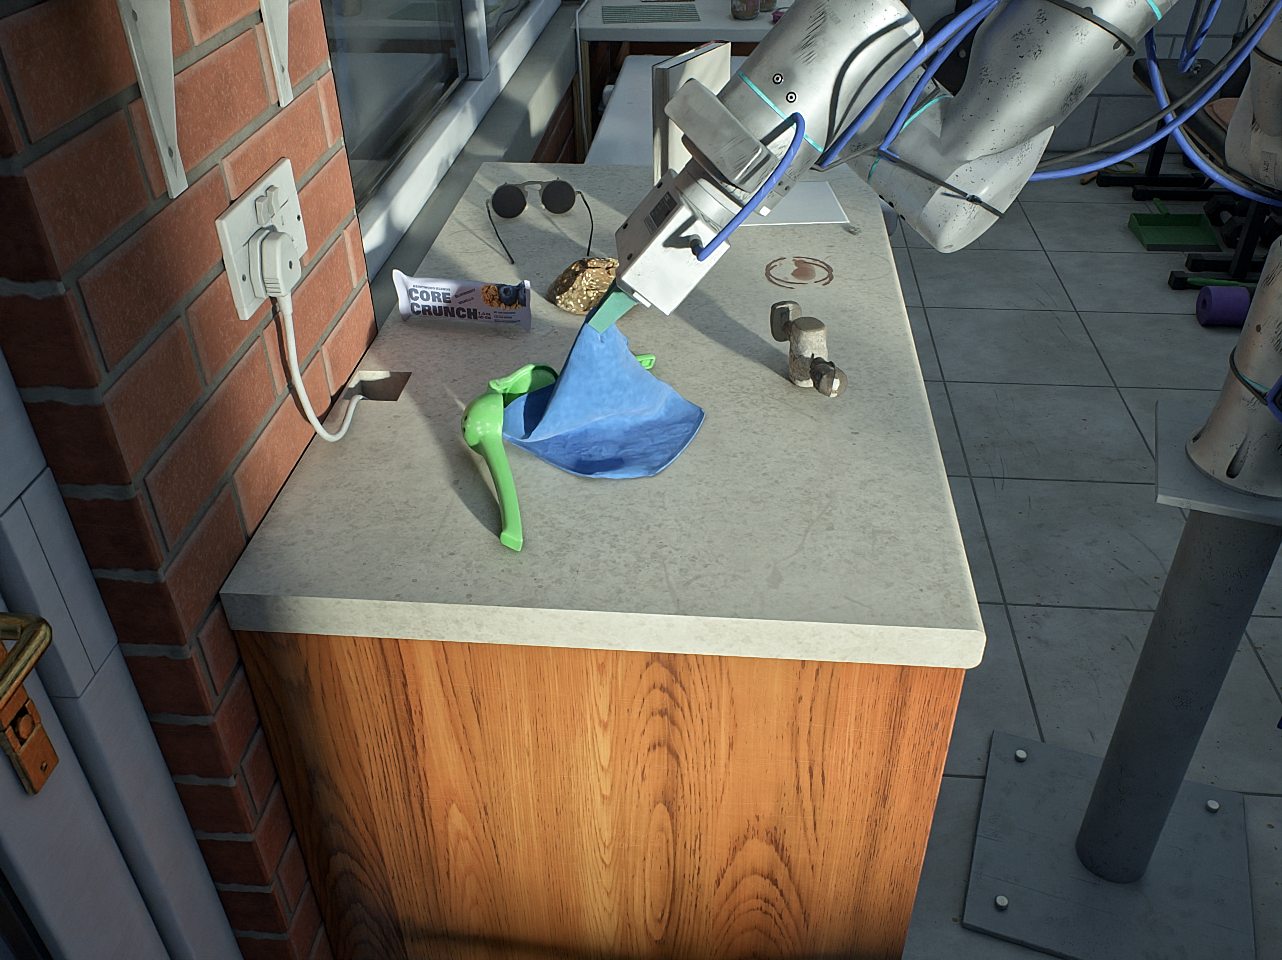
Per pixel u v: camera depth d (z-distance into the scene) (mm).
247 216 878
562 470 1002
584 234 1456
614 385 1003
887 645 838
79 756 813
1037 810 1771
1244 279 3336
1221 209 3737
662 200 935
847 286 1314
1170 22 4115
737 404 1093
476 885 1070
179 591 811
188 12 795
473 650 883
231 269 862
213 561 862
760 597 855
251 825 954
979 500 2488
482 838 1025
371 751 967
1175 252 3602
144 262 745
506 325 1241
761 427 1058
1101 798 1609
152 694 858
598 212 1519
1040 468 2590
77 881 813
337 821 1030
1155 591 2225
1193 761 1866
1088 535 2378
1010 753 1868
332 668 910
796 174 898
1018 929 1599
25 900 766
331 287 1090
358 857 1060
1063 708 1968
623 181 1619
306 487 985
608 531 926
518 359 1175
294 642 896
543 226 1480
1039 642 2108
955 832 1754
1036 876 1671
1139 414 2781
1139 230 3682
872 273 1343
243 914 1027
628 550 905
